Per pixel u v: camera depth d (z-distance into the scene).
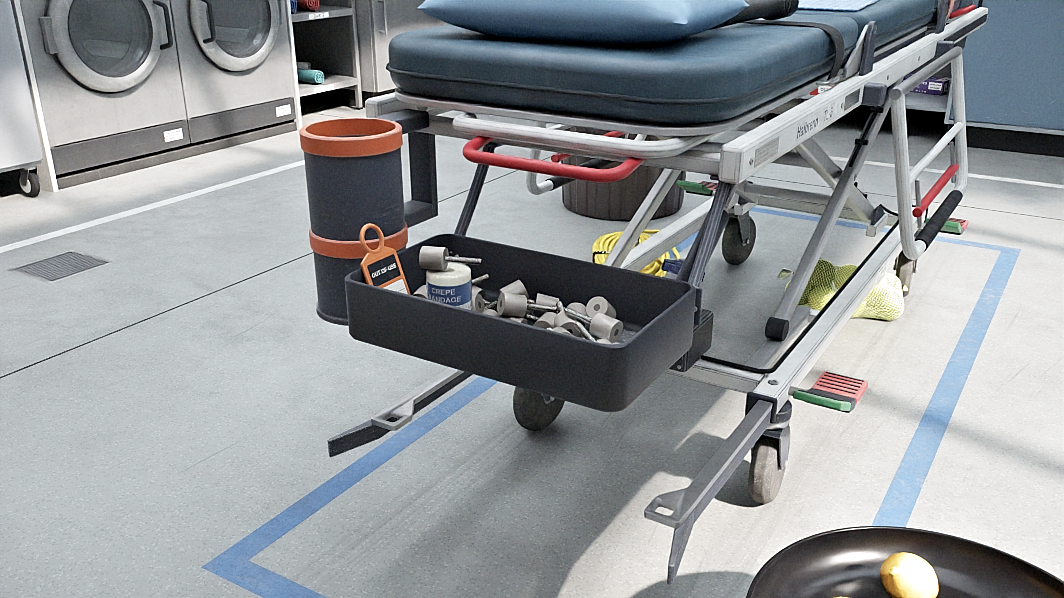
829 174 1.889
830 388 1.545
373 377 2.077
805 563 1.208
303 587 1.434
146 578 1.455
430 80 1.206
